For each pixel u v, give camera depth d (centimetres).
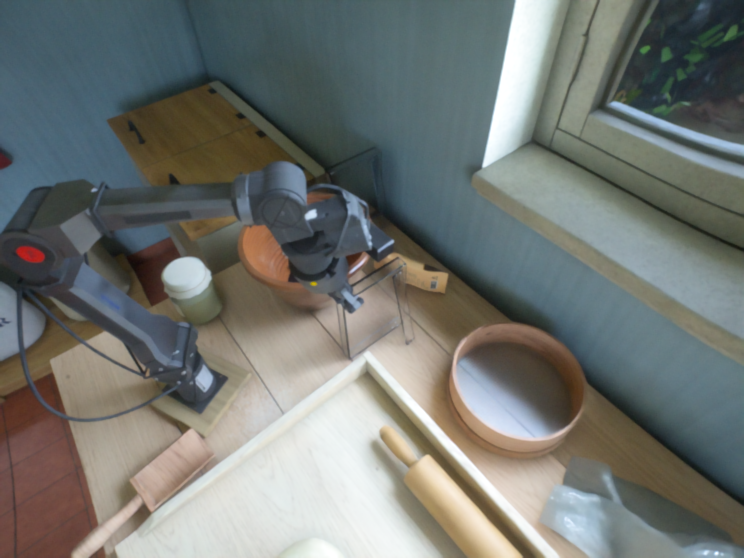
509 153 80.0
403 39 78.3
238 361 85.3
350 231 51.6
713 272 60.1
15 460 154.2
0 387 159.3
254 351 86.7
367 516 65.1
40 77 148.1
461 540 58.9
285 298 84.2
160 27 159.2
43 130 156.4
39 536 139.3
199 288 84.3
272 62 125.5
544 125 78.7
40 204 47.6
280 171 48.1
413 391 80.0
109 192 47.5
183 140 137.6
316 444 72.4
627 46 64.5
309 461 70.6
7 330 158.0
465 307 92.1
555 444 70.7
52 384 172.3
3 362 165.9
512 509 61.3
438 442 68.5
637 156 67.8
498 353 84.7
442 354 84.9
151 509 65.3
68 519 141.2
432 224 99.2
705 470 71.1
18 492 147.7
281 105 134.9
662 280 59.5
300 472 69.6
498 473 70.4
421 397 79.2
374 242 57.9
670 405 69.6
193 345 71.6
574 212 69.0
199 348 85.6
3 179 158.6
